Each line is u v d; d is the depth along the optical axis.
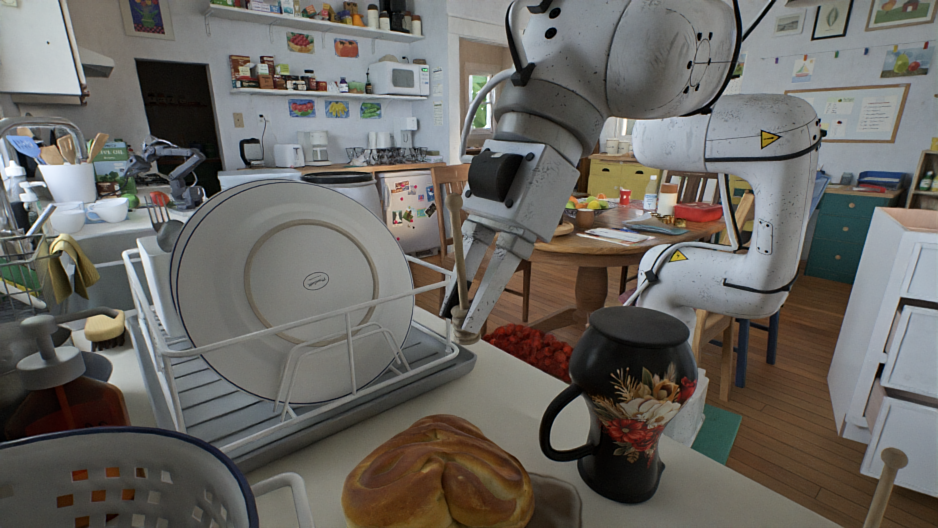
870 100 3.683
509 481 0.338
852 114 3.786
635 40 0.259
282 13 3.335
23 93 1.971
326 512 0.363
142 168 1.674
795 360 2.416
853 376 1.780
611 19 0.268
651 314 0.373
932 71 3.397
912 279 1.414
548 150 0.285
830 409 1.995
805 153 0.412
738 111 0.431
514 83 0.294
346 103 4.089
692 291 0.564
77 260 0.806
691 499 0.374
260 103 3.635
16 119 0.918
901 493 1.535
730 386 2.049
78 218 1.355
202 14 3.228
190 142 5.264
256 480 0.396
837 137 3.890
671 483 0.391
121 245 1.346
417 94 4.156
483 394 0.523
